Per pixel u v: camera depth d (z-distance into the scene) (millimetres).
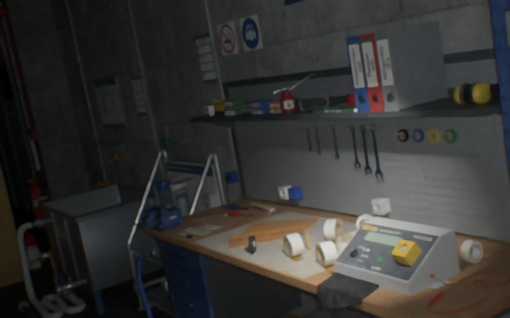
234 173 4451
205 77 4495
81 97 6942
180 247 3758
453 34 2655
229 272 3684
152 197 5340
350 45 2667
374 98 2666
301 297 4131
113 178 6682
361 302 2321
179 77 4857
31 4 7001
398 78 2515
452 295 2232
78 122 7241
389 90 2540
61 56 7196
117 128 6235
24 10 6966
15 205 11111
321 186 3601
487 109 2175
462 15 2596
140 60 5406
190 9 4468
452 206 2825
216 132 4570
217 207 4254
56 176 7225
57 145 7216
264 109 3456
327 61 3368
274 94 3778
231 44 4116
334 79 3292
